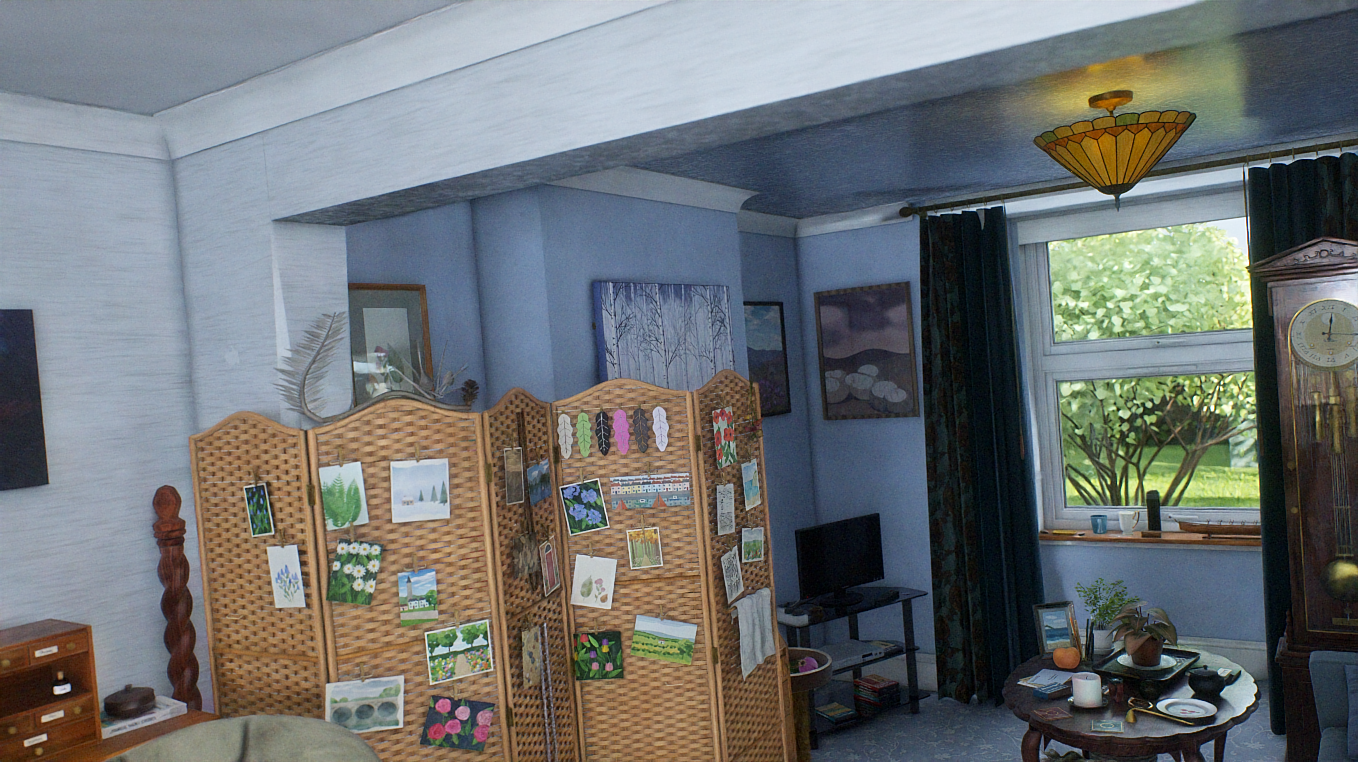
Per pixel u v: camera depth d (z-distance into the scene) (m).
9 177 2.371
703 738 3.325
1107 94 3.172
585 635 3.002
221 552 2.563
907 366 5.367
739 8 1.739
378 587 2.465
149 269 2.635
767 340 5.363
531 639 2.739
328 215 2.483
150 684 2.582
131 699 2.307
